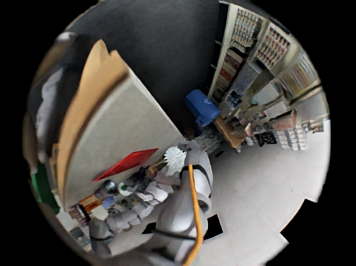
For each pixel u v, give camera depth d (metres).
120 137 0.060
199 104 1.667
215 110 1.578
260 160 1.637
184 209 0.074
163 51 0.623
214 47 0.775
